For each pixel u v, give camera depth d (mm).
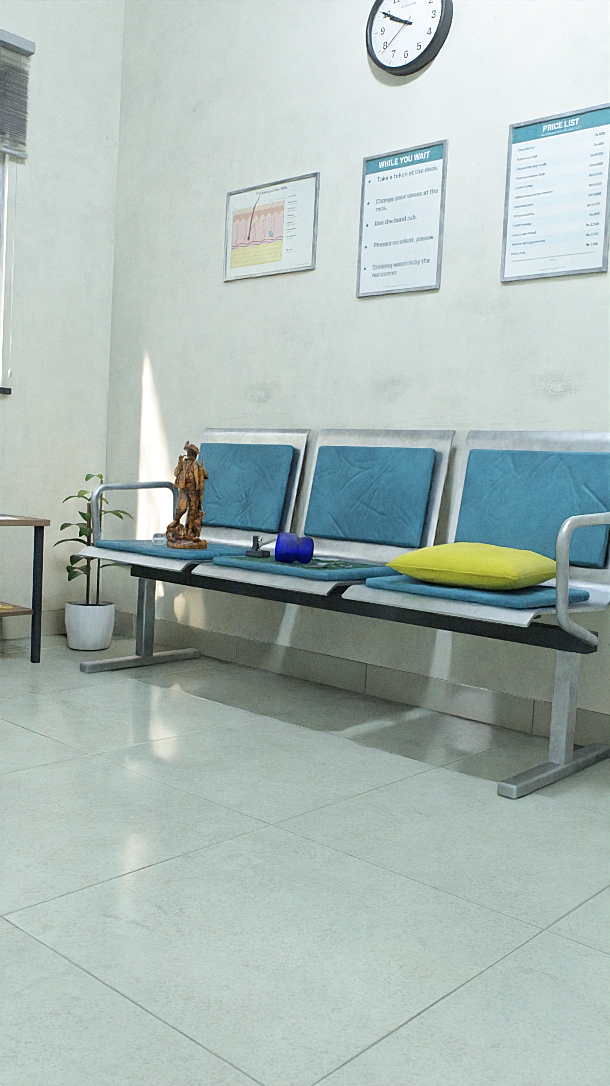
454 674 2870
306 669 3255
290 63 3252
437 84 2858
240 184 3426
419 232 2908
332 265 3149
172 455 3708
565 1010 1264
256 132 3367
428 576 2301
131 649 3644
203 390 3581
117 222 3906
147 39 3756
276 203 3302
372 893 1601
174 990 1267
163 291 3722
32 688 2928
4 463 3641
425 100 2888
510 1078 1111
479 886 1649
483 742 2581
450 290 2847
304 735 2561
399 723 2739
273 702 2916
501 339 2737
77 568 3667
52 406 3776
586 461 2478
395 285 2973
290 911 1519
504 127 2712
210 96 3521
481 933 1475
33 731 2464
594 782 2272
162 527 3758
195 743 2432
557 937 1473
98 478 3973
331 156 3141
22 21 3521
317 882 1634
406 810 2016
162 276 3724
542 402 2656
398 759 2384
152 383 3779
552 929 1500
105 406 3966
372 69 3019
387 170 2982
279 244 3297
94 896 1534
